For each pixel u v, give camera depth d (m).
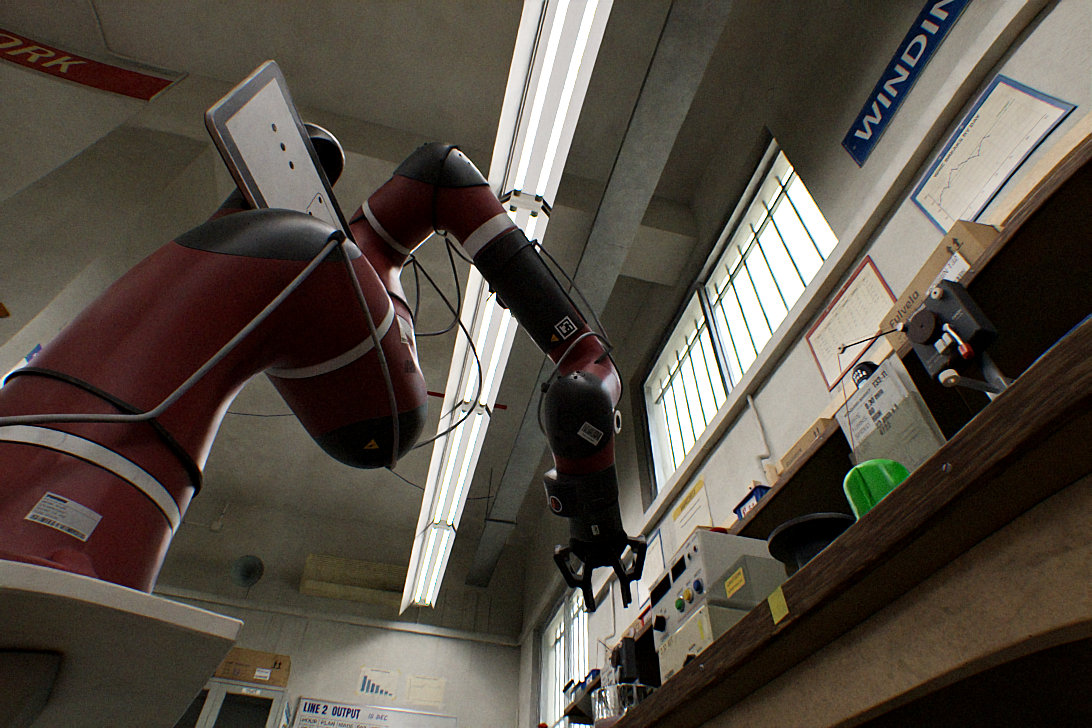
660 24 2.542
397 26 2.575
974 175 1.299
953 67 1.429
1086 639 0.473
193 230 0.449
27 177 3.121
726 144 2.799
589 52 1.917
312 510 5.347
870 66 1.773
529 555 5.467
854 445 1.112
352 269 0.504
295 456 4.787
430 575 4.550
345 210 3.216
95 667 0.309
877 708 0.436
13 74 2.434
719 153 2.863
